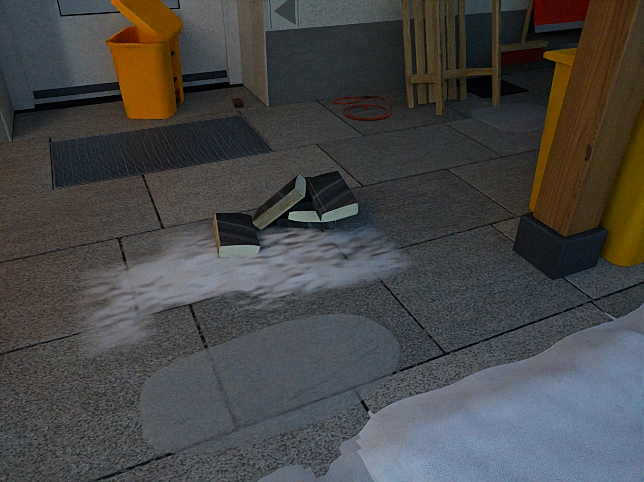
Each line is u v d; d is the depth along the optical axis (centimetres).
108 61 249.0
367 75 264.5
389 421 98.5
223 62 272.0
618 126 121.3
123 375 110.5
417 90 274.7
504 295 134.2
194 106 249.0
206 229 158.6
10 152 203.0
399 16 255.7
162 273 139.9
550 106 151.9
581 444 91.0
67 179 185.7
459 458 87.9
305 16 236.2
